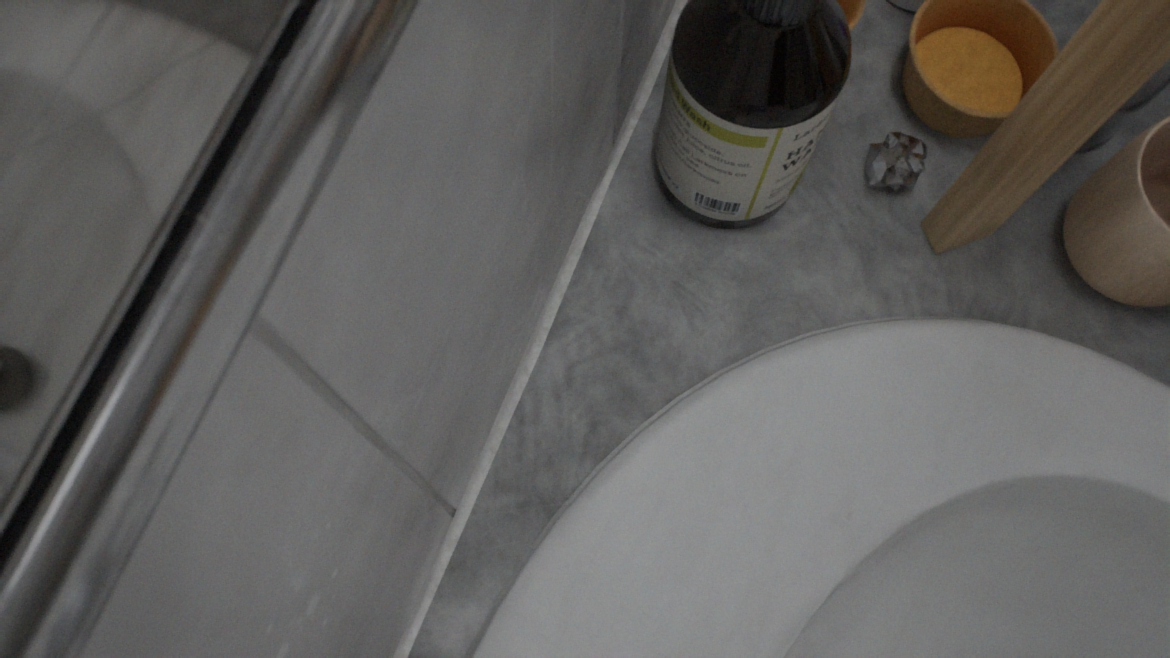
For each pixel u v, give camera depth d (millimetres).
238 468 193
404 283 252
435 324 296
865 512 441
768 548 436
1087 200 457
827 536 437
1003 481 450
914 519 445
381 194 213
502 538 452
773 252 493
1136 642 515
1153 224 416
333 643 318
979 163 425
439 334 305
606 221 497
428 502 382
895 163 487
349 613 324
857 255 493
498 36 252
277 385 196
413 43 199
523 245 378
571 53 337
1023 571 528
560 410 469
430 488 382
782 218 498
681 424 452
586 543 436
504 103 280
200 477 178
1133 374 461
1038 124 377
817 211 499
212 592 203
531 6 271
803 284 488
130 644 175
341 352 225
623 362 476
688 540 436
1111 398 456
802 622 430
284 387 200
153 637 183
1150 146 455
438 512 410
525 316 438
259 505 211
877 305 485
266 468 207
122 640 172
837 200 501
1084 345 480
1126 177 426
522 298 416
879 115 515
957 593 537
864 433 451
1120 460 449
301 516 241
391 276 240
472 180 277
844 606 513
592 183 483
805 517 440
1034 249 494
